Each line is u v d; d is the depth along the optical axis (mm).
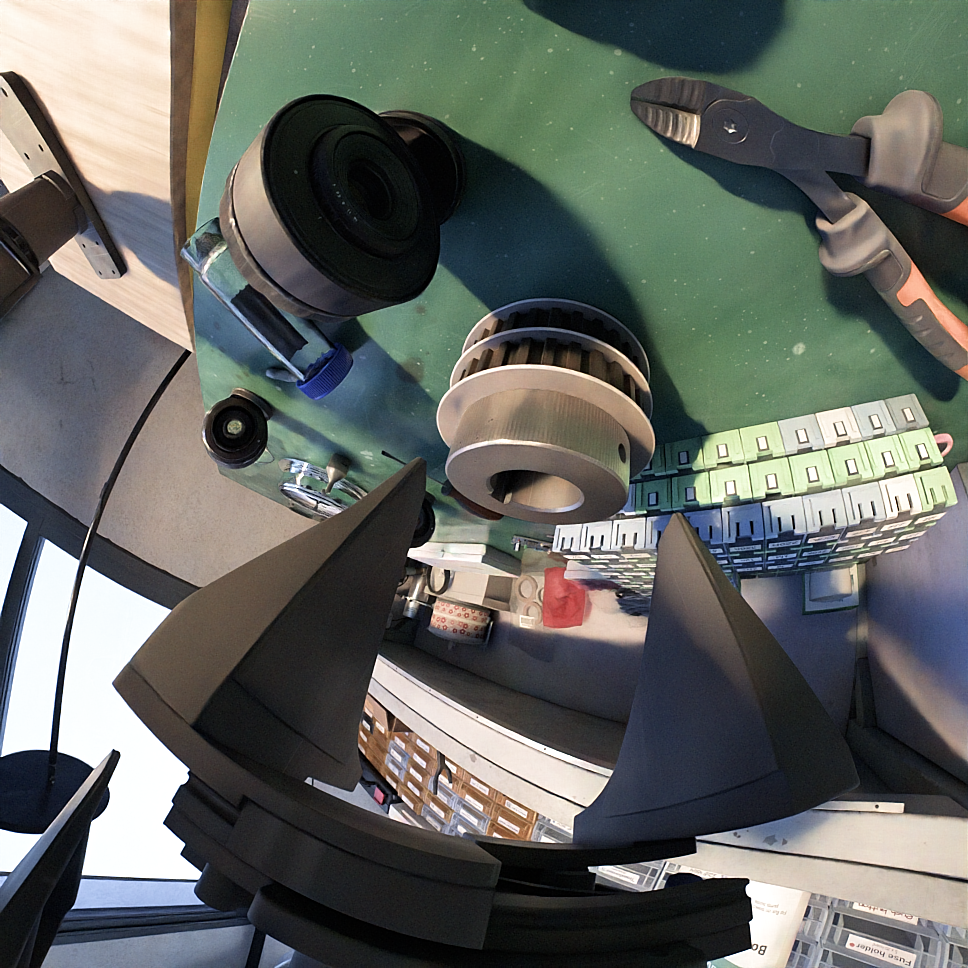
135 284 160
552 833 329
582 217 85
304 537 54
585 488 120
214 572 712
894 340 60
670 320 112
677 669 59
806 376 105
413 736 635
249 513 827
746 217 63
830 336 81
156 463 621
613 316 120
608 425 110
